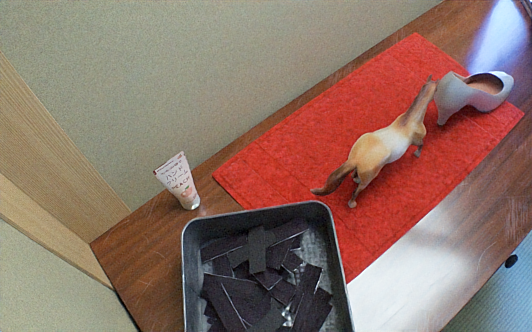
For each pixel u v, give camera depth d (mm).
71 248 547
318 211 578
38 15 366
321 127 725
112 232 665
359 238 617
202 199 680
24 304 308
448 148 680
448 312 551
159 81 538
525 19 836
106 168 583
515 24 829
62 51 412
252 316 547
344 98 753
